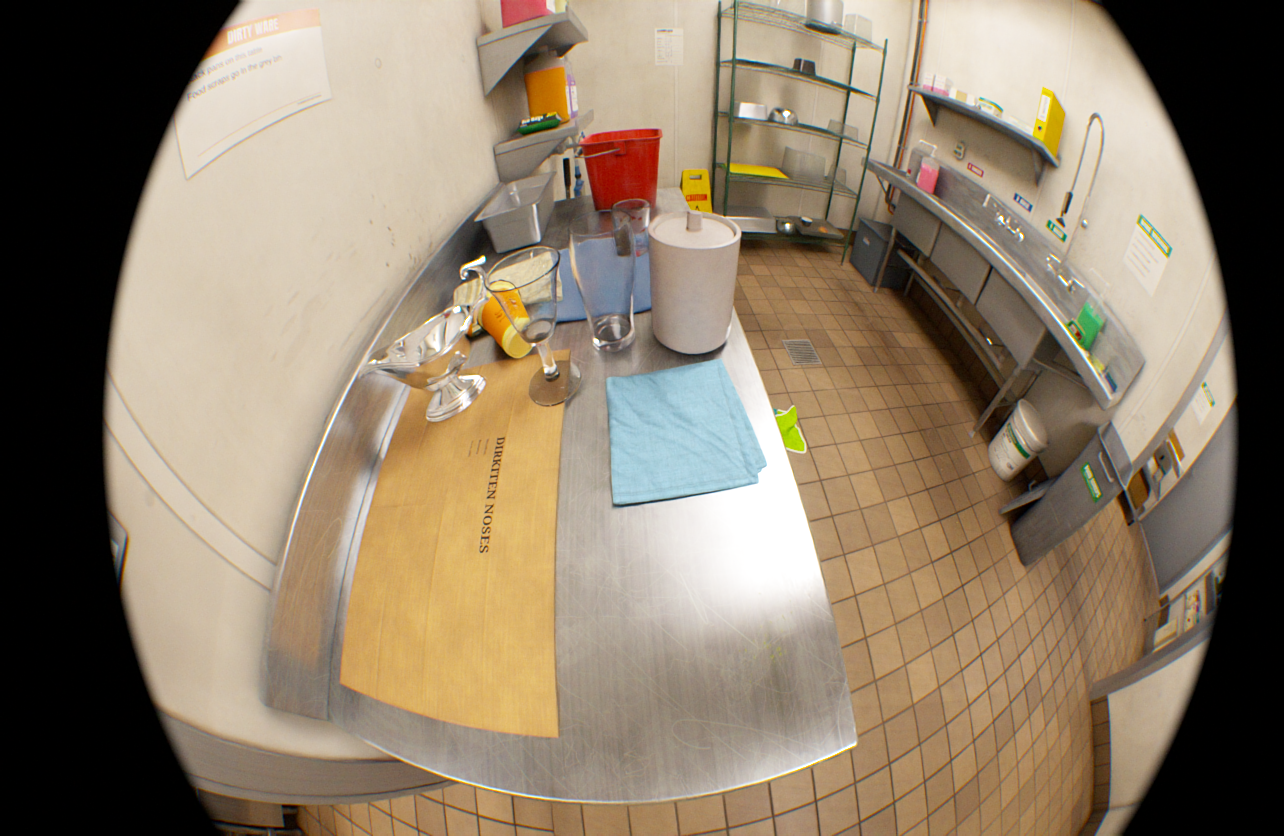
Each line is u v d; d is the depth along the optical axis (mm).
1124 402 470
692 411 387
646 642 253
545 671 231
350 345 319
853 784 668
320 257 232
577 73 1604
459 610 253
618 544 303
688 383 412
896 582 1071
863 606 1036
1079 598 744
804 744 196
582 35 722
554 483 334
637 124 1978
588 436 373
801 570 284
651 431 371
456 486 329
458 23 367
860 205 2527
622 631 258
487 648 236
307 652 158
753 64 1501
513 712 207
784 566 288
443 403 380
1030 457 1075
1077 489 649
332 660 191
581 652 246
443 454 353
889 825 532
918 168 1775
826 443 1461
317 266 230
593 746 201
